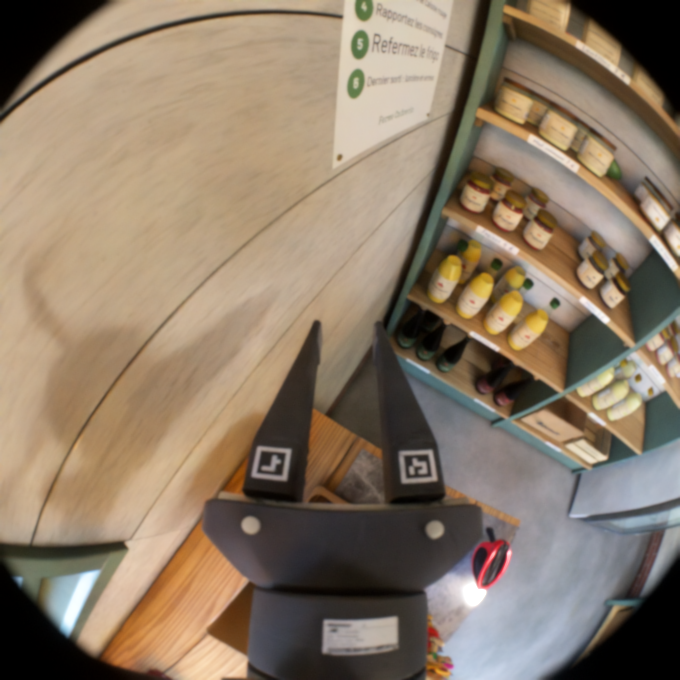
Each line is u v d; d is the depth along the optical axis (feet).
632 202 1.206
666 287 1.265
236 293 0.722
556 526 3.468
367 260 1.694
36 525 0.236
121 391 0.478
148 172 0.313
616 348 2.000
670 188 0.897
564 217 2.276
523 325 2.770
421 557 0.195
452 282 2.929
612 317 1.791
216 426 0.994
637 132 0.859
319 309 1.388
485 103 1.545
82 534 0.408
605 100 0.913
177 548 1.173
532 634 2.049
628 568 2.123
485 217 2.203
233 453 1.314
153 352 0.533
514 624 2.370
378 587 0.175
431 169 1.941
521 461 4.225
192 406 0.781
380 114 0.791
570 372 2.835
